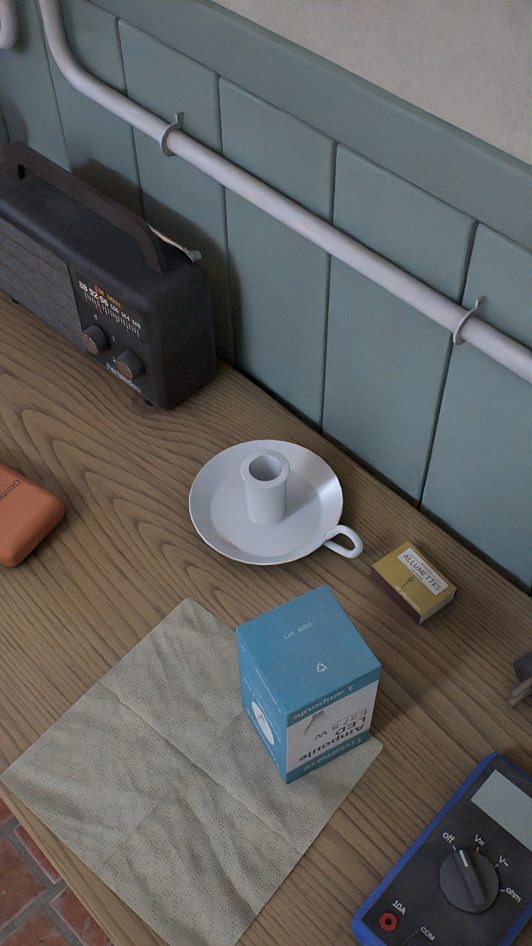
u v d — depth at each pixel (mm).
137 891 558
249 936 543
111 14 686
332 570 695
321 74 554
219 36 604
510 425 608
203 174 711
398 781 597
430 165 530
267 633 537
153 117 696
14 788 597
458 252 554
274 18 569
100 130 790
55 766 605
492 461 645
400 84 523
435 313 570
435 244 565
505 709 626
